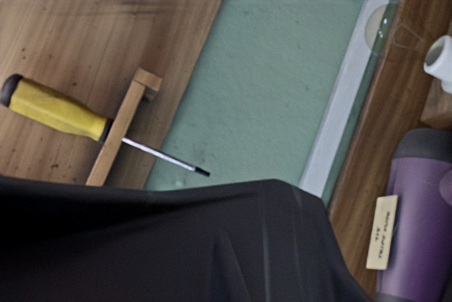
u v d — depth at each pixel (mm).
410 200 590
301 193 128
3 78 599
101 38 631
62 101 565
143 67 639
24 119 599
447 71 620
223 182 670
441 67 618
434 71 625
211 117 677
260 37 706
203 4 667
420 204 584
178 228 97
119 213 88
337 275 102
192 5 664
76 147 609
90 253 83
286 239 109
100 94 623
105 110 622
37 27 615
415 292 571
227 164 674
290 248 107
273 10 716
